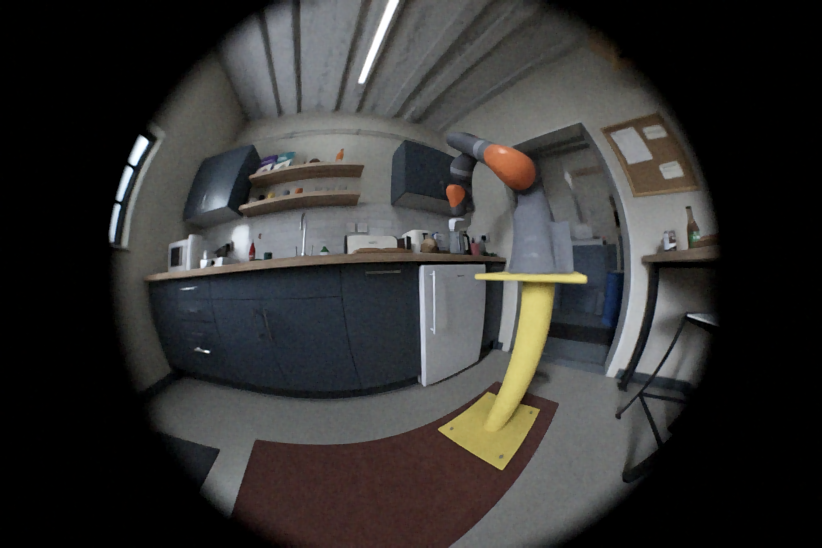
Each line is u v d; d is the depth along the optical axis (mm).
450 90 722
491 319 1213
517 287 1154
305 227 921
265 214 764
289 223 928
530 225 321
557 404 296
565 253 252
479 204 1463
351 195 1026
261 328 421
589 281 1224
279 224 872
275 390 417
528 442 179
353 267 696
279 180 750
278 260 472
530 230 322
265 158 522
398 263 803
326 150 992
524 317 375
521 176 302
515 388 342
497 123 847
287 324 517
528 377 324
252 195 622
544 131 451
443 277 895
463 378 956
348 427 428
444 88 677
